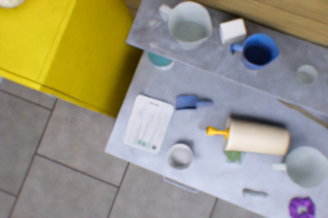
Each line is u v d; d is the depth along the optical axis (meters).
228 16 1.359
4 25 1.219
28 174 2.743
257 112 1.792
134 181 2.680
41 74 1.193
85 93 1.613
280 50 1.333
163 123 1.803
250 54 1.335
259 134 1.665
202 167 1.786
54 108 2.776
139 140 1.803
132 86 1.850
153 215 2.646
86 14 1.323
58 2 1.213
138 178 2.679
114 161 2.704
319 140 1.757
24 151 2.762
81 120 2.752
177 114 1.820
